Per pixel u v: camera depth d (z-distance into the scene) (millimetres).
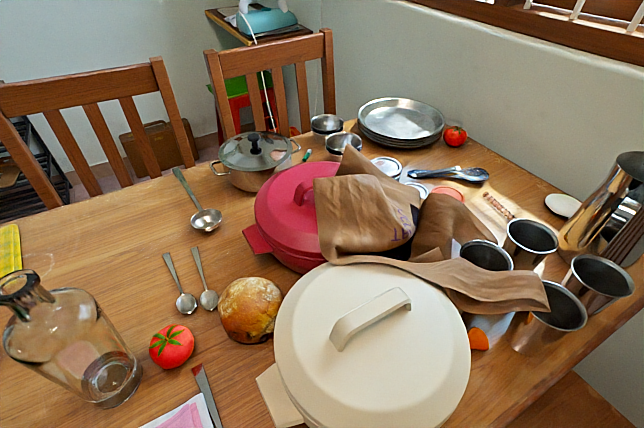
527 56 757
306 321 399
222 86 985
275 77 1072
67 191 1841
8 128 819
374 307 375
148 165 1024
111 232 667
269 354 489
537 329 436
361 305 379
